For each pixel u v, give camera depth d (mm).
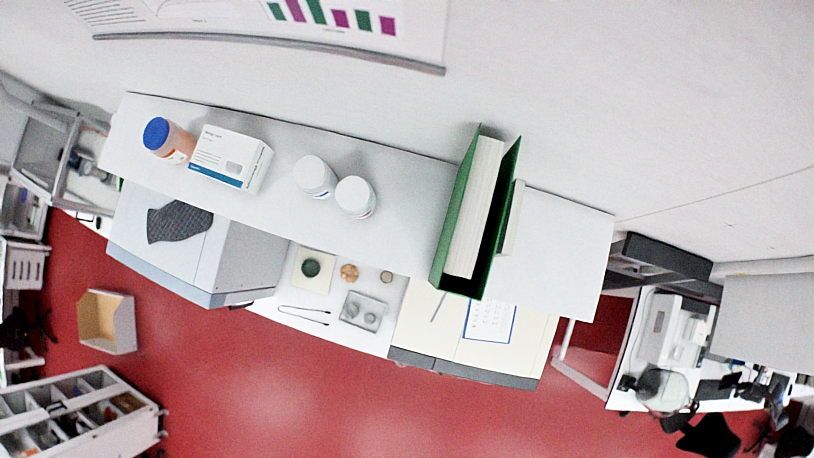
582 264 855
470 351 1111
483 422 2275
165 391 2342
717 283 1274
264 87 727
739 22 175
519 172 821
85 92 1133
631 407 1418
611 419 2223
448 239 596
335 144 916
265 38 491
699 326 1221
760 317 679
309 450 2269
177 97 946
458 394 2314
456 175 896
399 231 881
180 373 2366
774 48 166
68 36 542
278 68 614
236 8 420
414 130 764
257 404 2328
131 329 2361
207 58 620
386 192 895
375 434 2283
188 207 1090
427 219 883
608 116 446
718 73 251
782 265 596
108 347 2198
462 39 400
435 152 870
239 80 713
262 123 932
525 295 850
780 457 1420
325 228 886
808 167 259
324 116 829
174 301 2453
